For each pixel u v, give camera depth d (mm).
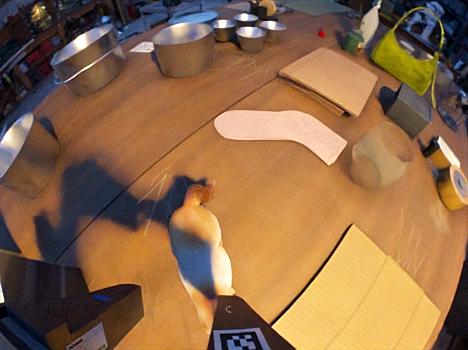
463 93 320
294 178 323
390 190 310
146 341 202
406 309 199
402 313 197
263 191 313
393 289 221
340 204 301
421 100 345
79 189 314
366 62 536
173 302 235
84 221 285
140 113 399
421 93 454
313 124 370
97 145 362
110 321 67
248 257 268
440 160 306
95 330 54
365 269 243
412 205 294
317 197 308
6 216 272
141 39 613
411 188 311
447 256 234
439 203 291
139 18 3142
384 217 287
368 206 298
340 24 734
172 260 264
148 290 241
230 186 318
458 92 323
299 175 326
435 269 227
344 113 398
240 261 265
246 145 353
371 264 245
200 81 443
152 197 309
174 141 359
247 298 240
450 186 262
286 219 292
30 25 1384
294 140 353
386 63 501
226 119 374
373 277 235
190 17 652
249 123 369
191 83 441
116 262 257
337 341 194
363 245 261
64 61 322
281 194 311
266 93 420
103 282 240
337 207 299
